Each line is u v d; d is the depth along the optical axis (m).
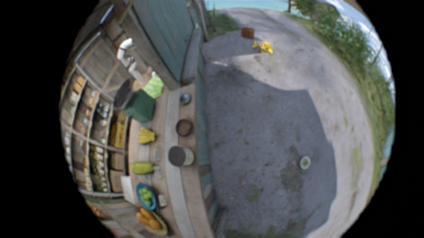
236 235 0.793
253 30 2.439
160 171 0.511
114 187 0.562
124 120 1.288
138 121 0.648
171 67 0.670
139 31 0.297
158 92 0.773
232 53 2.334
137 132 0.647
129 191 0.640
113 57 1.061
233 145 1.464
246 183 1.214
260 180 1.210
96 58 0.577
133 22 0.230
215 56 2.330
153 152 0.574
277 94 1.748
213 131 1.578
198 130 1.155
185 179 0.496
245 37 2.676
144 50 0.409
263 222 0.877
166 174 0.509
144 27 0.313
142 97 0.596
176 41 0.753
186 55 0.972
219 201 1.120
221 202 1.111
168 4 0.489
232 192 1.172
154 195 0.406
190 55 0.962
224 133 1.551
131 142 0.613
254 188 1.168
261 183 1.188
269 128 1.515
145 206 0.341
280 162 1.281
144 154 0.568
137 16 0.231
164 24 0.512
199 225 0.352
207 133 1.572
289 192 1.052
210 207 0.822
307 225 0.607
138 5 0.189
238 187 1.199
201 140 1.211
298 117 1.530
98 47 0.528
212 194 1.035
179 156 0.452
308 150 1.279
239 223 0.918
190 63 0.899
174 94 0.757
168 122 0.660
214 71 2.108
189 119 0.655
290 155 1.301
